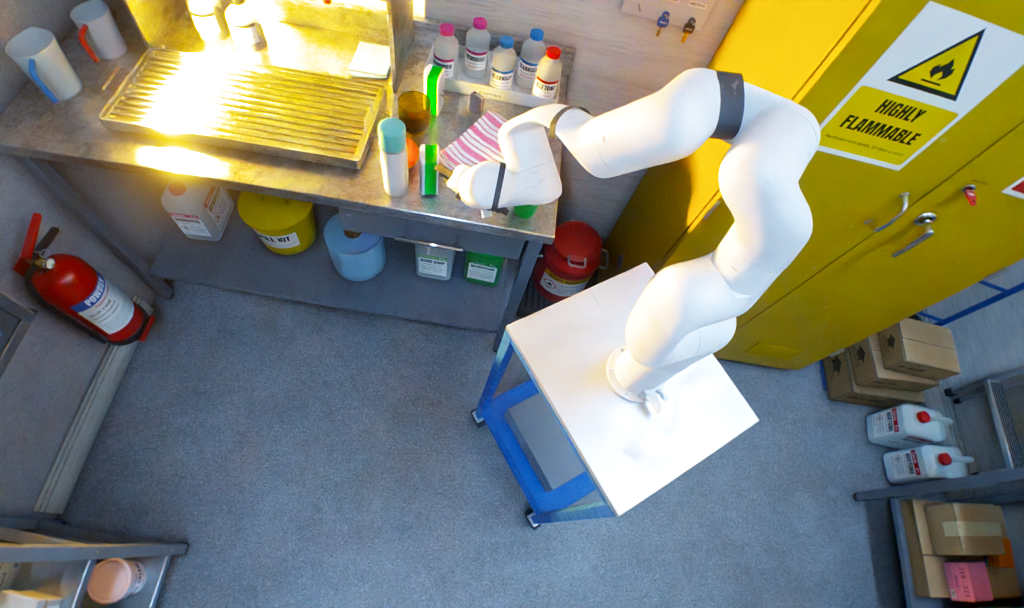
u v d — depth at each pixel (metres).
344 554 1.551
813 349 1.837
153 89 1.148
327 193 1.091
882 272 1.328
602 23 1.254
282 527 1.557
